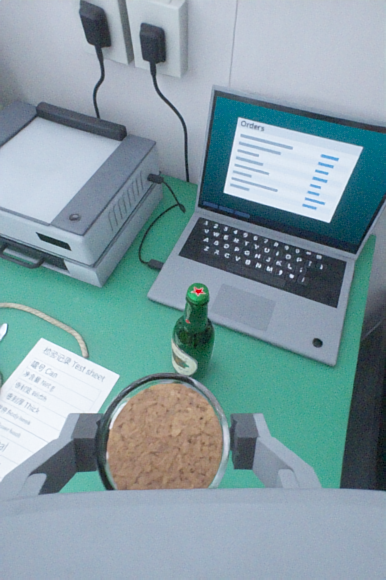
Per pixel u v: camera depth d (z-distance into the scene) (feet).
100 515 0.318
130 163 1.909
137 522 0.314
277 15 1.628
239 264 2.038
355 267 2.114
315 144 1.786
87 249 1.708
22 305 1.881
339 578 0.292
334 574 0.294
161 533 0.306
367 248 2.200
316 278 1.996
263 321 1.831
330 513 0.335
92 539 0.301
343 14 1.558
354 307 1.957
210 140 1.963
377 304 2.899
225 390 1.678
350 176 1.816
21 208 1.724
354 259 2.078
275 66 1.771
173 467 0.451
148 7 1.705
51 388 1.659
